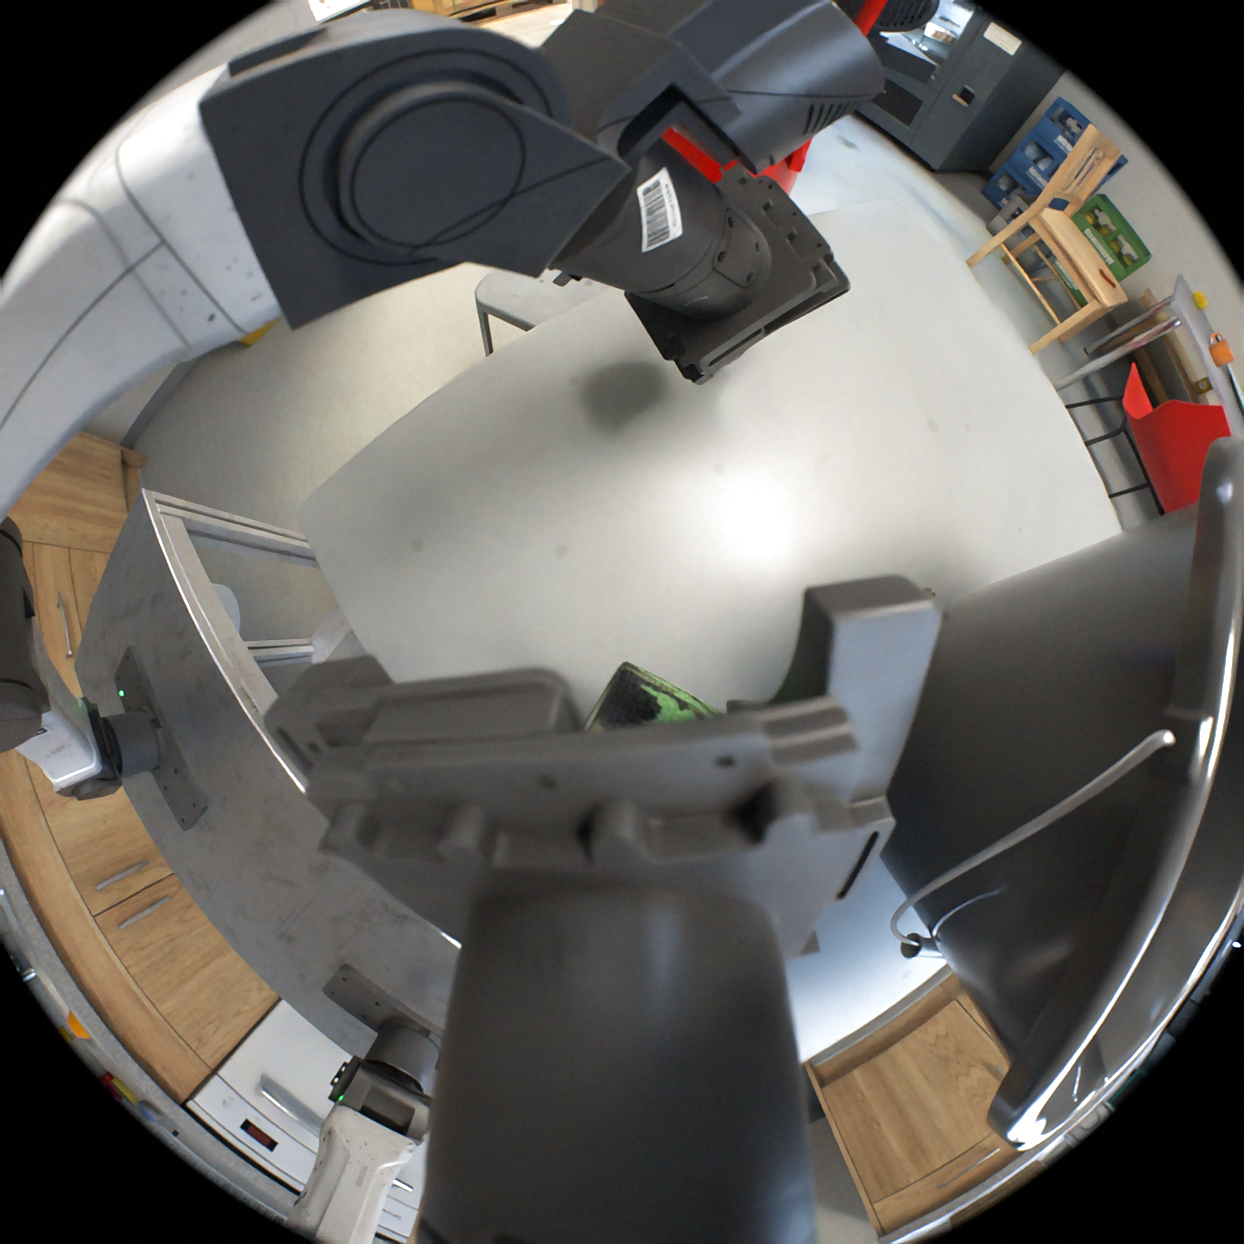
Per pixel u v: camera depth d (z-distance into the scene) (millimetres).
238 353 1028
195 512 369
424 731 53
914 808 176
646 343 277
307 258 50
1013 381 280
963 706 160
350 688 62
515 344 277
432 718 55
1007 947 82
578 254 94
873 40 181
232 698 278
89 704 177
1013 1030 62
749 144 67
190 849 273
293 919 273
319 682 67
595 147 52
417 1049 234
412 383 1025
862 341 279
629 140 67
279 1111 295
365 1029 269
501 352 277
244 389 1024
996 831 110
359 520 273
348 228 51
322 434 1021
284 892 273
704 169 532
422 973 273
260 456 1018
